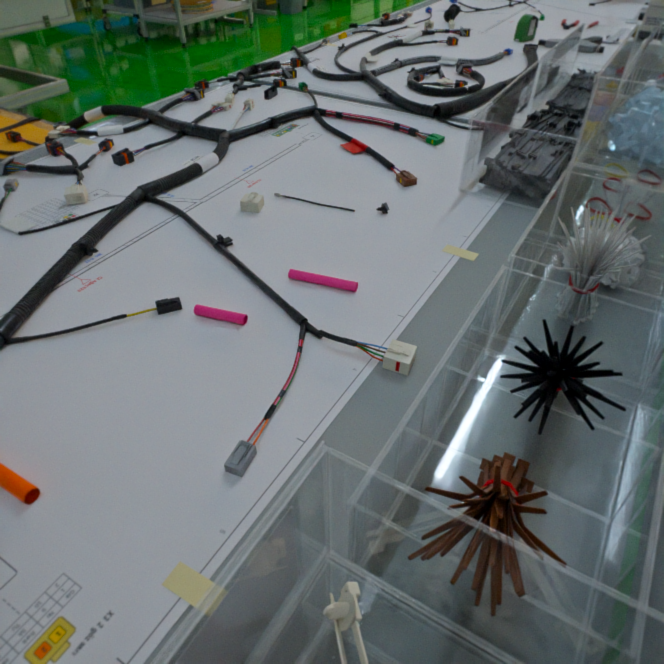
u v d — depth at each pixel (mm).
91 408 486
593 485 425
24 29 3232
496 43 1549
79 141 975
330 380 513
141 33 5574
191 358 536
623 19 1814
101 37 5593
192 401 492
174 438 460
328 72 1319
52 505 411
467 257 678
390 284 633
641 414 481
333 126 1033
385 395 499
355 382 511
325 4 7028
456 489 422
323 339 558
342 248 694
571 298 539
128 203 757
